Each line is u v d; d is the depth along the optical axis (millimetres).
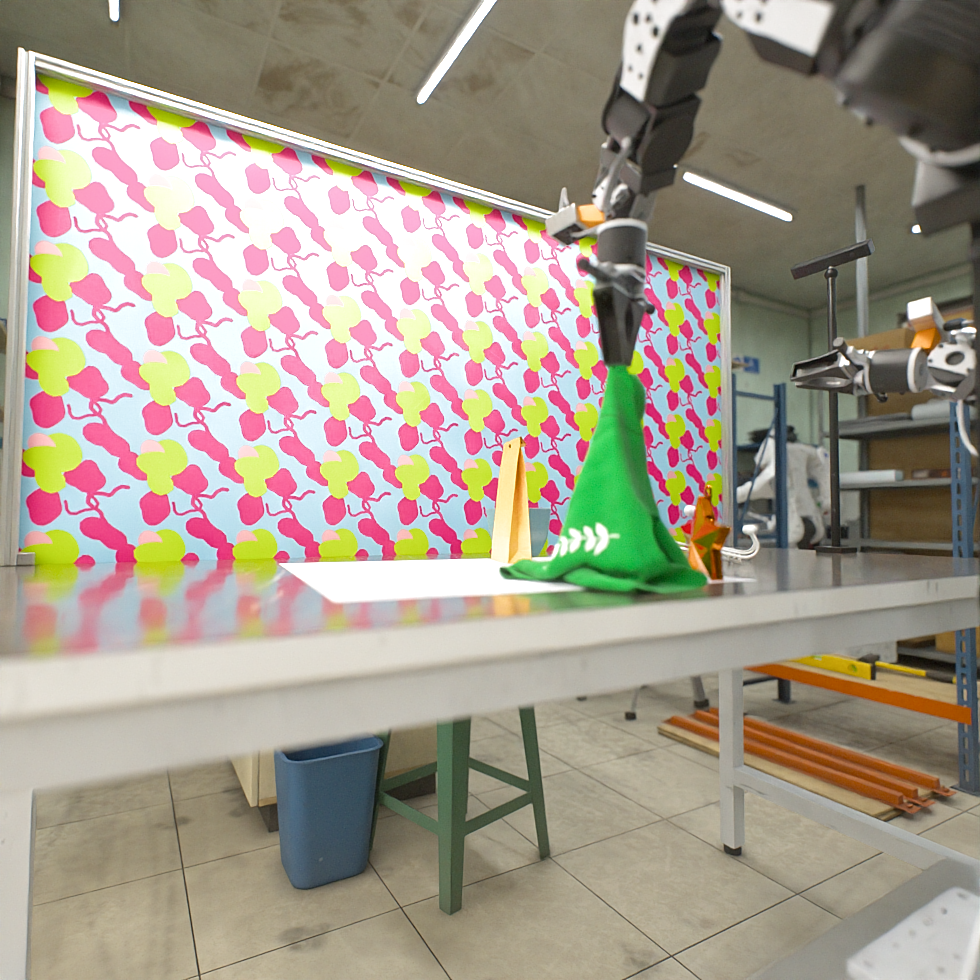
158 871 1475
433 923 1291
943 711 1991
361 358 1160
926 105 401
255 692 368
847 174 4201
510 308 1331
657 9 527
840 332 6592
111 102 969
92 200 952
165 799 1850
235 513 1040
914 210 507
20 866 840
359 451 1152
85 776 325
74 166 942
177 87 3383
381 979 1134
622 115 628
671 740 2365
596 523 651
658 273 1557
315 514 1107
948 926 557
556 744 2317
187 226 1018
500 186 4376
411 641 408
